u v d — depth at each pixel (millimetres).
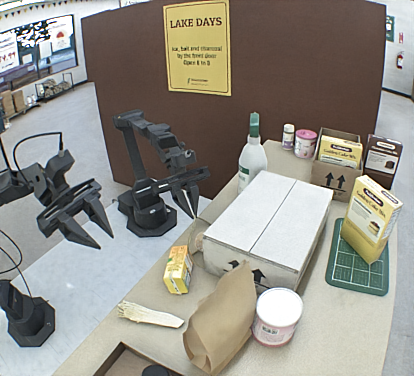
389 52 5210
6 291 593
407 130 3529
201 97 1569
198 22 1306
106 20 1549
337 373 406
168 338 505
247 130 1545
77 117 4237
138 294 598
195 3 1243
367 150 870
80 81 6931
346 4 906
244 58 1316
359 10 892
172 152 682
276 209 648
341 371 408
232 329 393
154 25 1429
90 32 1667
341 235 722
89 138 3372
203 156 1798
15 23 4269
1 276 1467
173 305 575
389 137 3236
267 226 601
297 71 1224
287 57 1207
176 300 586
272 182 744
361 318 505
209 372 428
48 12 4972
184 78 1550
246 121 1517
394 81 5557
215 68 1424
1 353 553
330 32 1030
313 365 432
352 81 1110
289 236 572
